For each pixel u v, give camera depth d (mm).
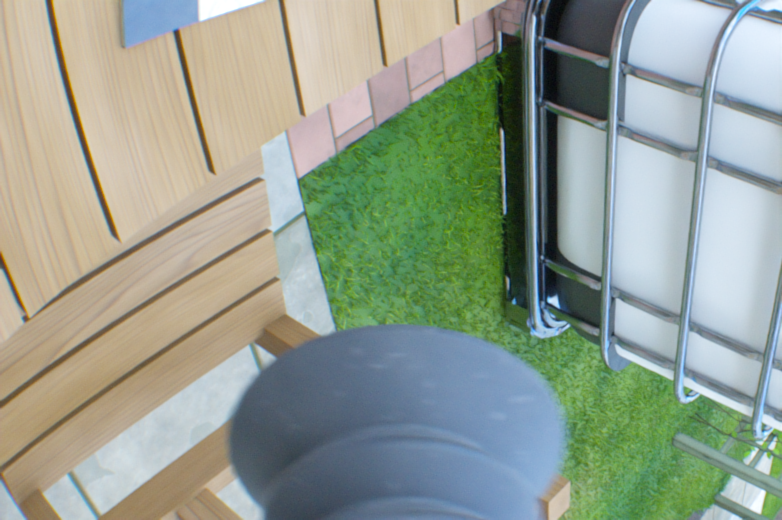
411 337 57
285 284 1664
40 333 746
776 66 1647
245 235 966
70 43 424
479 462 55
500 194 2176
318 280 1743
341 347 56
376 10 645
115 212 502
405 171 1850
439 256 2054
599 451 3344
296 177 1593
